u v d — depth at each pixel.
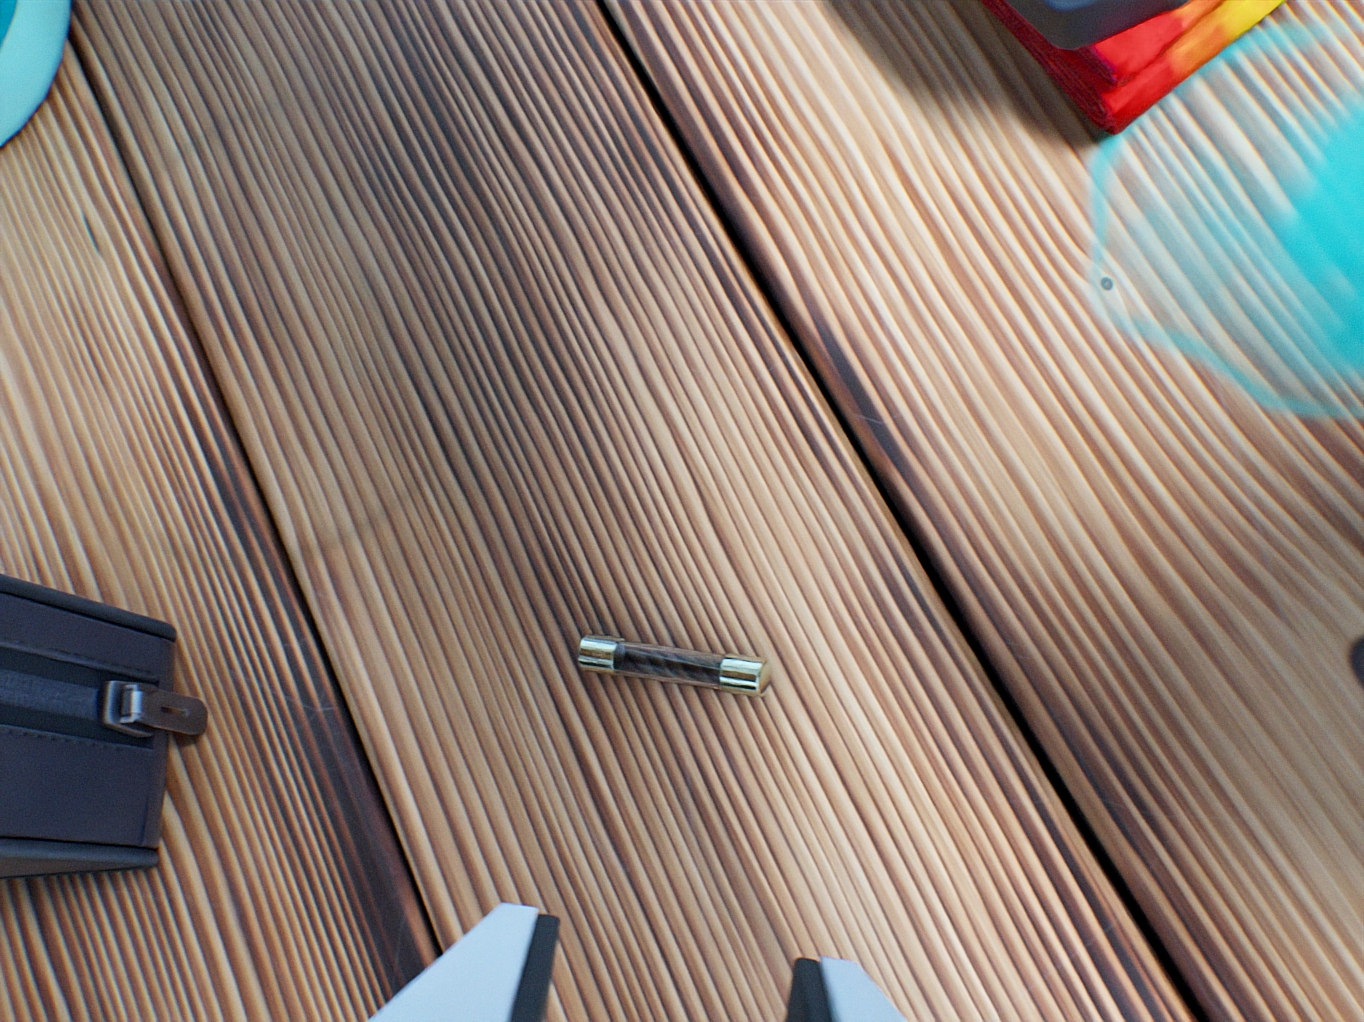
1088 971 0.219
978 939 0.224
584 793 0.251
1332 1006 0.208
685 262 0.269
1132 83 0.237
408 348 0.285
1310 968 0.210
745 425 0.257
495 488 0.271
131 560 0.294
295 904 0.264
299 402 0.290
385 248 0.292
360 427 0.284
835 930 0.232
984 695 0.233
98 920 0.277
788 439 0.254
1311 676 0.218
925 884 0.229
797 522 0.250
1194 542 0.228
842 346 0.255
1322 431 0.226
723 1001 0.235
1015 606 0.234
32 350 0.316
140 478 0.299
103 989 0.273
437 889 0.255
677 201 0.273
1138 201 0.244
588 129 0.283
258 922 0.266
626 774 0.249
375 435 0.282
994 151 0.254
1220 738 0.220
